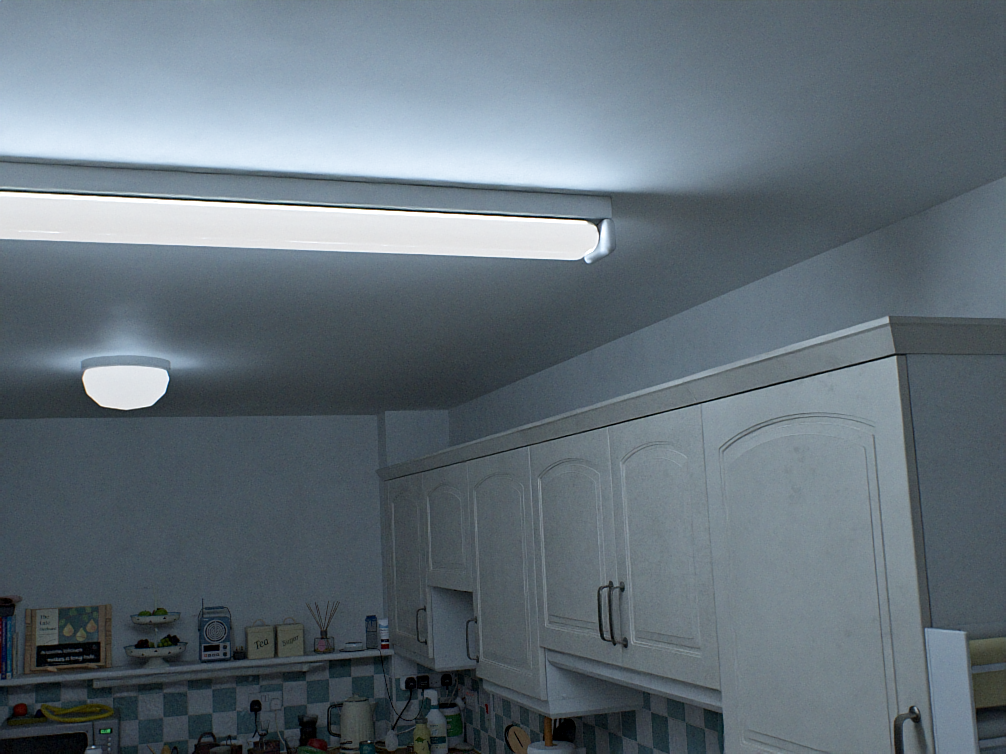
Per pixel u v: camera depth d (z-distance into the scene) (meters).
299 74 1.302
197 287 2.375
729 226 2.077
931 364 1.643
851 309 2.231
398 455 4.952
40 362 3.240
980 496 1.637
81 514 4.644
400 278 2.380
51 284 2.284
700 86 1.395
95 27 1.157
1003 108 1.518
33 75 1.268
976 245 1.899
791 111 1.496
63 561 4.594
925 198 1.947
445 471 3.942
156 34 1.181
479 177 1.719
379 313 2.750
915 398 1.624
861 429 1.710
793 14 1.204
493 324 2.971
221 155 1.565
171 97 1.351
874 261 2.162
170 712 4.637
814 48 1.295
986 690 1.502
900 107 1.498
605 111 1.466
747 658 2.015
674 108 1.466
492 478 3.453
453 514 3.844
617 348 3.304
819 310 2.335
